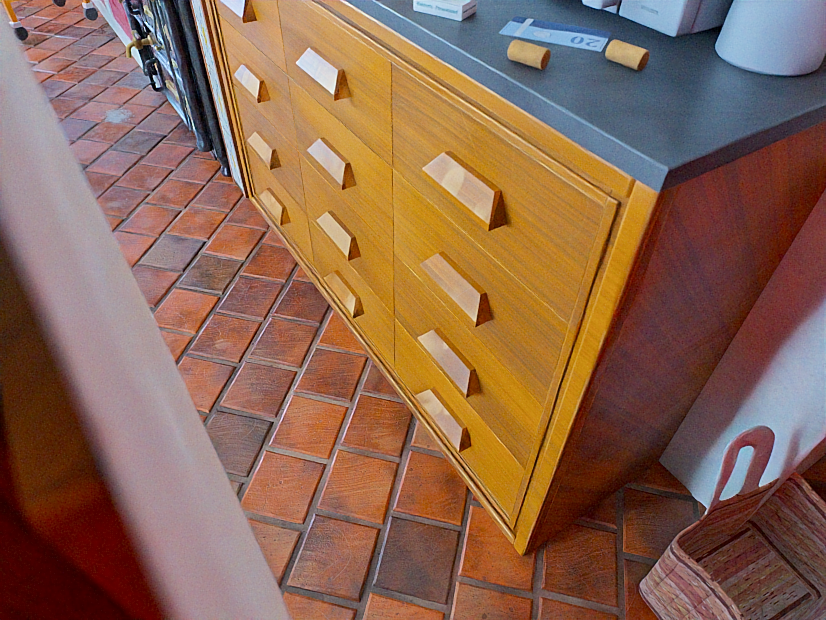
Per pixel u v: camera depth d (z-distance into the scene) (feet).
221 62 5.479
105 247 0.458
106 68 9.150
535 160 2.280
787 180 2.311
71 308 0.267
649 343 2.602
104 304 0.272
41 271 0.269
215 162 7.231
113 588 0.586
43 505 0.480
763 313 3.150
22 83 0.348
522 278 2.664
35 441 0.517
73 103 8.281
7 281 0.663
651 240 1.967
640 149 1.790
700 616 3.202
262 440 4.427
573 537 3.937
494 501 3.921
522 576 3.747
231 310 5.406
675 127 1.895
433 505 4.079
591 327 2.309
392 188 3.471
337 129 3.832
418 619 3.557
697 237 2.167
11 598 0.679
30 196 0.279
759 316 3.177
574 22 2.570
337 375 4.883
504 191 2.529
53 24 10.421
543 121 2.081
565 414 2.712
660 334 2.609
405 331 4.171
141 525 0.247
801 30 2.075
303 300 5.520
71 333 0.264
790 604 3.651
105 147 7.432
